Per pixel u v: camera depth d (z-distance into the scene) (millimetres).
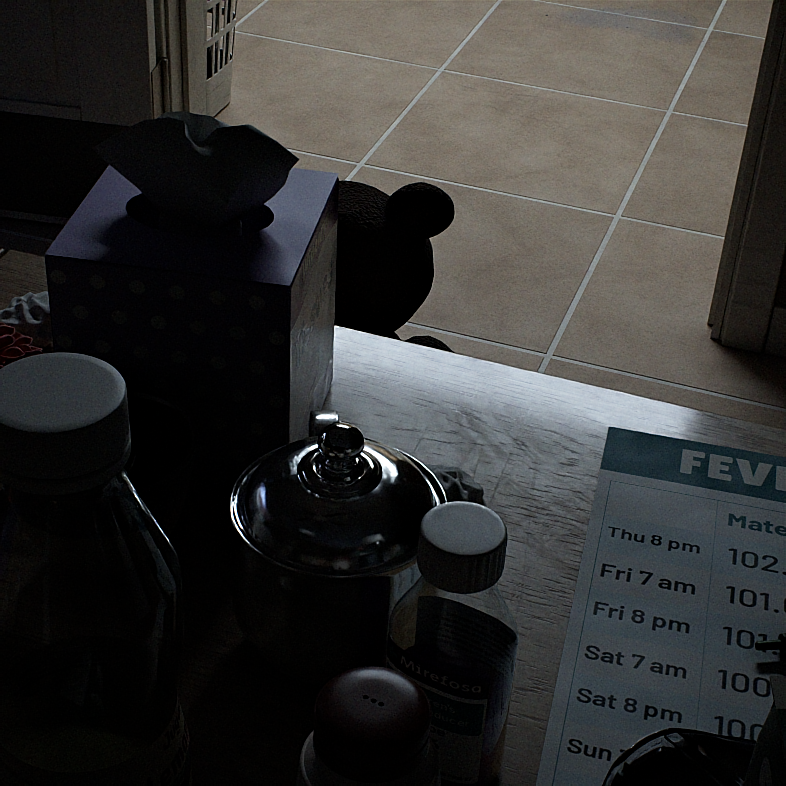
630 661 660
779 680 329
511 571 705
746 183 2134
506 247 2489
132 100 2307
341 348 854
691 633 676
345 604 592
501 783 601
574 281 2409
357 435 595
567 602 689
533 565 709
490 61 3131
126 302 683
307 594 590
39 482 446
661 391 2165
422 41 3203
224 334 684
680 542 727
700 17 3392
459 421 801
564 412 813
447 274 2408
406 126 2854
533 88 3028
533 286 2390
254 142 686
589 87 3044
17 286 892
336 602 591
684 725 631
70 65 2299
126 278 676
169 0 2296
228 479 733
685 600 693
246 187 694
